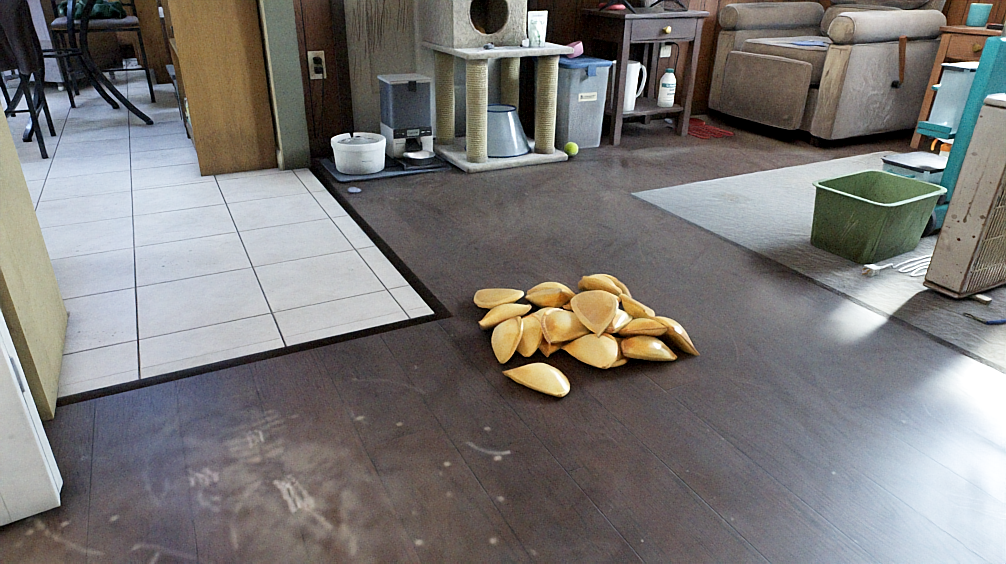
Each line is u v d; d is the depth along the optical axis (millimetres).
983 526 1060
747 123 3706
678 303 1742
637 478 1150
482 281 1849
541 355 1505
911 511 1087
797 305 1738
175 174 2727
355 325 1620
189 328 1599
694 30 3177
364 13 2901
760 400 1359
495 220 2283
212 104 2614
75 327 1597
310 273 1885
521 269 1923
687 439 1245
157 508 1076
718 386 1402
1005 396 1380
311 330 1596
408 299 1747
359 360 1479
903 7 3293
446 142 3082
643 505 1093
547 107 2864
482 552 1003
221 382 1397
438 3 2735
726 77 3500
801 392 1386
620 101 3148
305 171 2785
